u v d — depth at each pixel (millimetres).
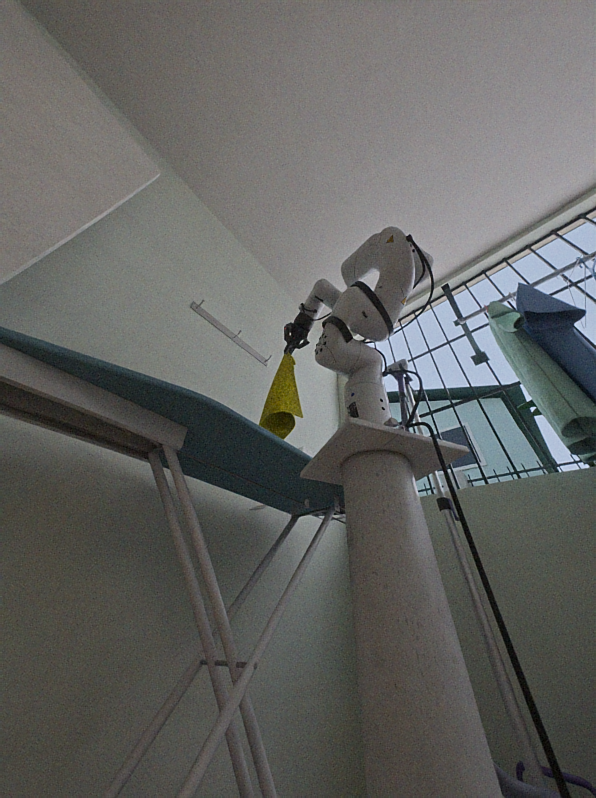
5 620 572
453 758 269
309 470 531
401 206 1752
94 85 1437
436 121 1489
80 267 968
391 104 1447
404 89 1413
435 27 1292
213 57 1363
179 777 675
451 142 1545
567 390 871
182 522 870
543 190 1701
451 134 1523
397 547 369
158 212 1397
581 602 933
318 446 1634
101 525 724
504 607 1025
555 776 221
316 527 1332
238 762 582
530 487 1142
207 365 1213
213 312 1396
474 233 1862
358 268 837
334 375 2265
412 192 1701
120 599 699
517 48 1335
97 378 539
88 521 709
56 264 914
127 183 1091
